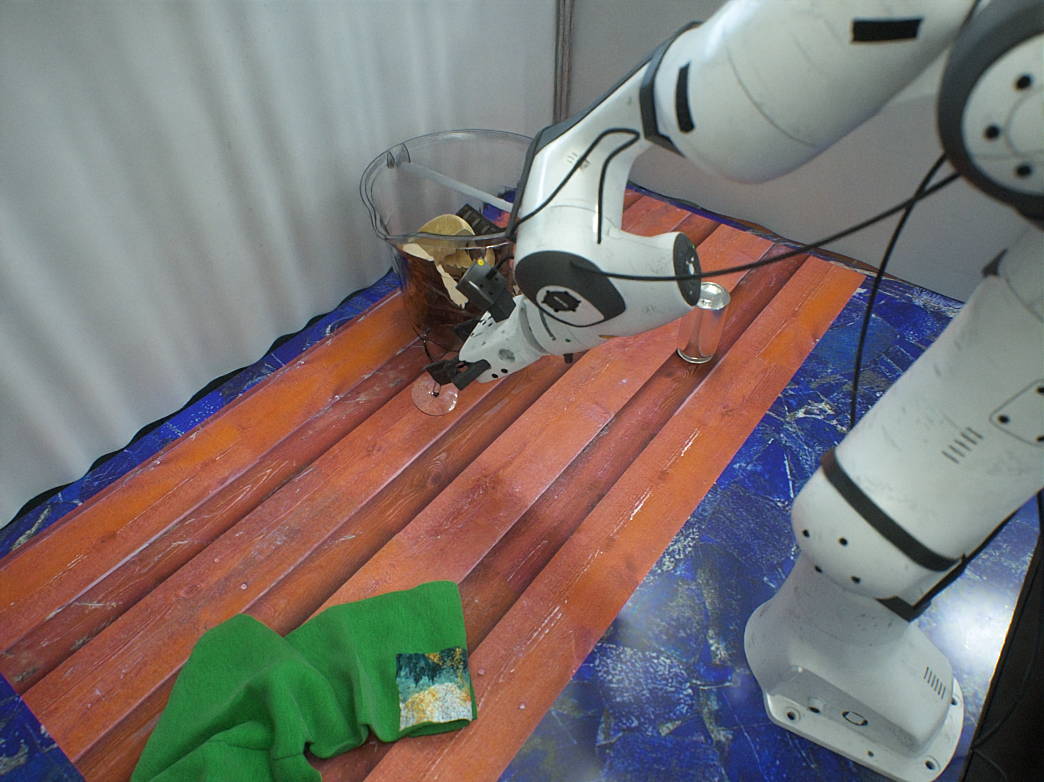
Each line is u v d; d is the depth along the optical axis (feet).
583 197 2.056
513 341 2.539
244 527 3.068
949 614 2.764
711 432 3.414
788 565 2.915
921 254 4.077
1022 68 0.952
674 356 3.786
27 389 2.909
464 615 2.775
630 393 3.600
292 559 2.956
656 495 3.161
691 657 2.652
